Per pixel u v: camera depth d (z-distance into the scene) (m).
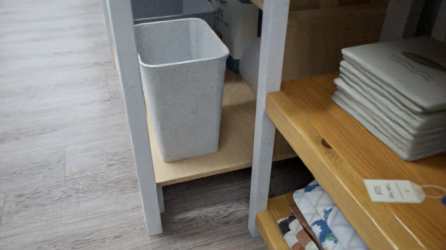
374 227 0.464
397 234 0.448
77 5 2.511
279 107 0.677
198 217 1.035
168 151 1.014
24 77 1.691
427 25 0.872
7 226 1.009
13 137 1.330
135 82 0.719
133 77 0.712
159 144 1.001
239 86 1.388
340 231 0.656
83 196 1.099
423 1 0.824
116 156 1.246
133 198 1.092
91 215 1.040
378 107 0.581
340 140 0.597
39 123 1.400
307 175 1.171
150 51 1.092
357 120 0.635
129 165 1.209
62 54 1.888
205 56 1.083
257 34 1.385
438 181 0.522
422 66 0.577
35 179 1.157
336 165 0.549
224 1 1.412
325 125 0.631
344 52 0.628
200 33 1.093
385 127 0.574
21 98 1.544
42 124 1.394
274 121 0.705
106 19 1.619
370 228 0.473
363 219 0.484
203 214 1.043
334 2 0.879
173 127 0.966
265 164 0.833
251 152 1.078
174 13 1.637
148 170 0.854
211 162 1.042
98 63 1.806
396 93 0.539
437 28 0.791
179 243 0.965
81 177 1.164
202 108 0.957
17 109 1.477
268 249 0.878
